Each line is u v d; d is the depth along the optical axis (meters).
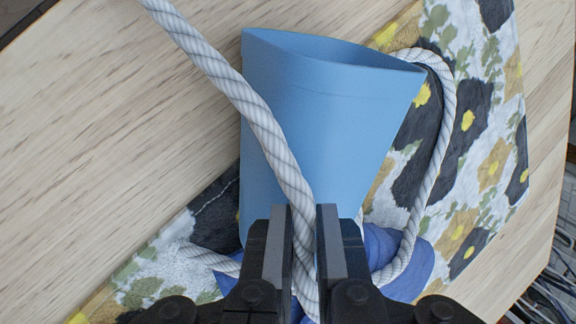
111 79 0.131
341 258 0.092
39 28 0.111
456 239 0.330
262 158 0.130
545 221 0.483
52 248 0.147
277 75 0.110
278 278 0.086
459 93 0.234
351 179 0.132
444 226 0.305
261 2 0.147
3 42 0.620
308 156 0.119
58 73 0.121
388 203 0.247
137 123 0.144
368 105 0.114
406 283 0.247
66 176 0.138
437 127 0.238
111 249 0.162
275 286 0.088
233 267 0.165
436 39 0.201
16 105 0.117
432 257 0.268
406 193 0.252
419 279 0.262
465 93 0.238
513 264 0.486
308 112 0.110
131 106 0.140
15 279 0.143
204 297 0.200
